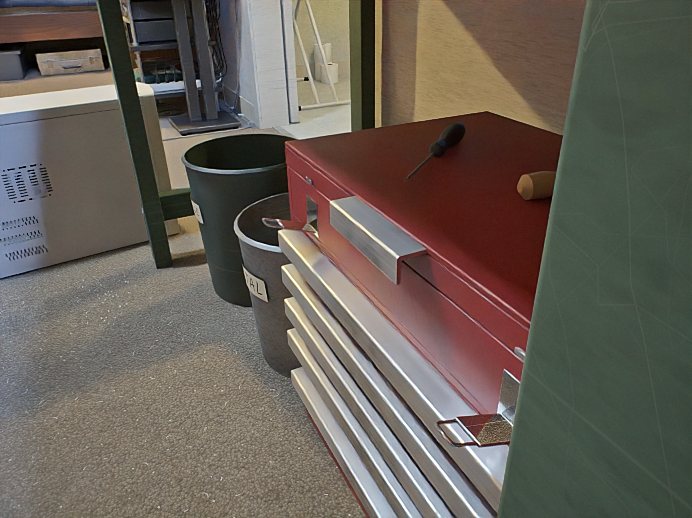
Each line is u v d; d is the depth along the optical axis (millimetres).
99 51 3686
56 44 4266
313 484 735
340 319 530
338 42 3331
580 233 82
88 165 1244
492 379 361
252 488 732
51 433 826
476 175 529
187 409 865
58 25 3411
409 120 1247
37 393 904
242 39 2301
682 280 69
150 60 2566
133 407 871
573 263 85
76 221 1278
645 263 73
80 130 1206
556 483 101
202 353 989
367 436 569
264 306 865
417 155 587
